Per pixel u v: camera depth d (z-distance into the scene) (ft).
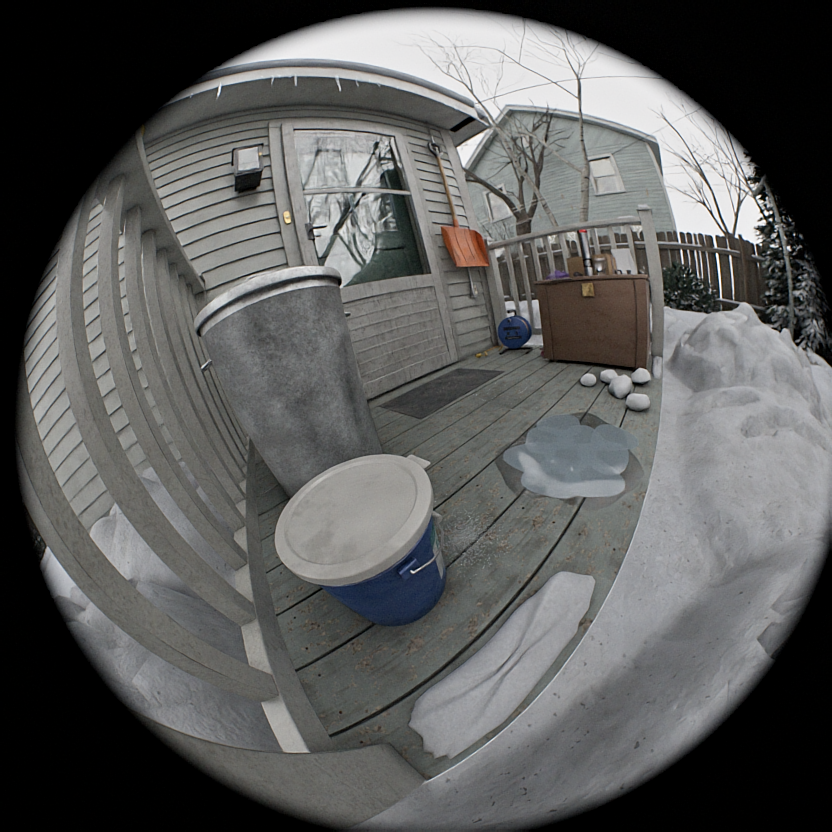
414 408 3.896
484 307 6.574
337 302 1.970
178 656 0.191
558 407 2.881
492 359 5.729
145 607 0.194
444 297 5.369
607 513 1.372
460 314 6.048
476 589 1.203
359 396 2.336
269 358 1.554
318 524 0.949
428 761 0.349
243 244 2.635
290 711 0.351
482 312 6.543
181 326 1.469
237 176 1.697
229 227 2.321
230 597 0.637
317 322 1.740
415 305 4.974
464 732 0.453
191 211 1.687
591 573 1.058
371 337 4.532
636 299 2.704
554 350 4.404
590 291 3.223
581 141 4.705
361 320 4.311
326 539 0.864
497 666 0.703
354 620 1.126
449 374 5.248
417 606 1.018
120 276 1.171
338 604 1.234
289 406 1.756
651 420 2.082
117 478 0.323
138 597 0.191
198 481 1.071
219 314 1.281
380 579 0.793
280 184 2.486
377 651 0.938
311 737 0.283
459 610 1.106
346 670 0.830
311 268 1.539
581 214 7.527
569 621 0.799
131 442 2.014
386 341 4.759
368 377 4.697
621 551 1.090
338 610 1.194
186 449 1.000
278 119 1.604
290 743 0.217
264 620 0.745
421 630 1.033
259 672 0.426
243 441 2.791
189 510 0.778
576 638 0.770
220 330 1.344
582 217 7.560
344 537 0.861
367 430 2.453
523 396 3.414
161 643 0.167
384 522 0.902
